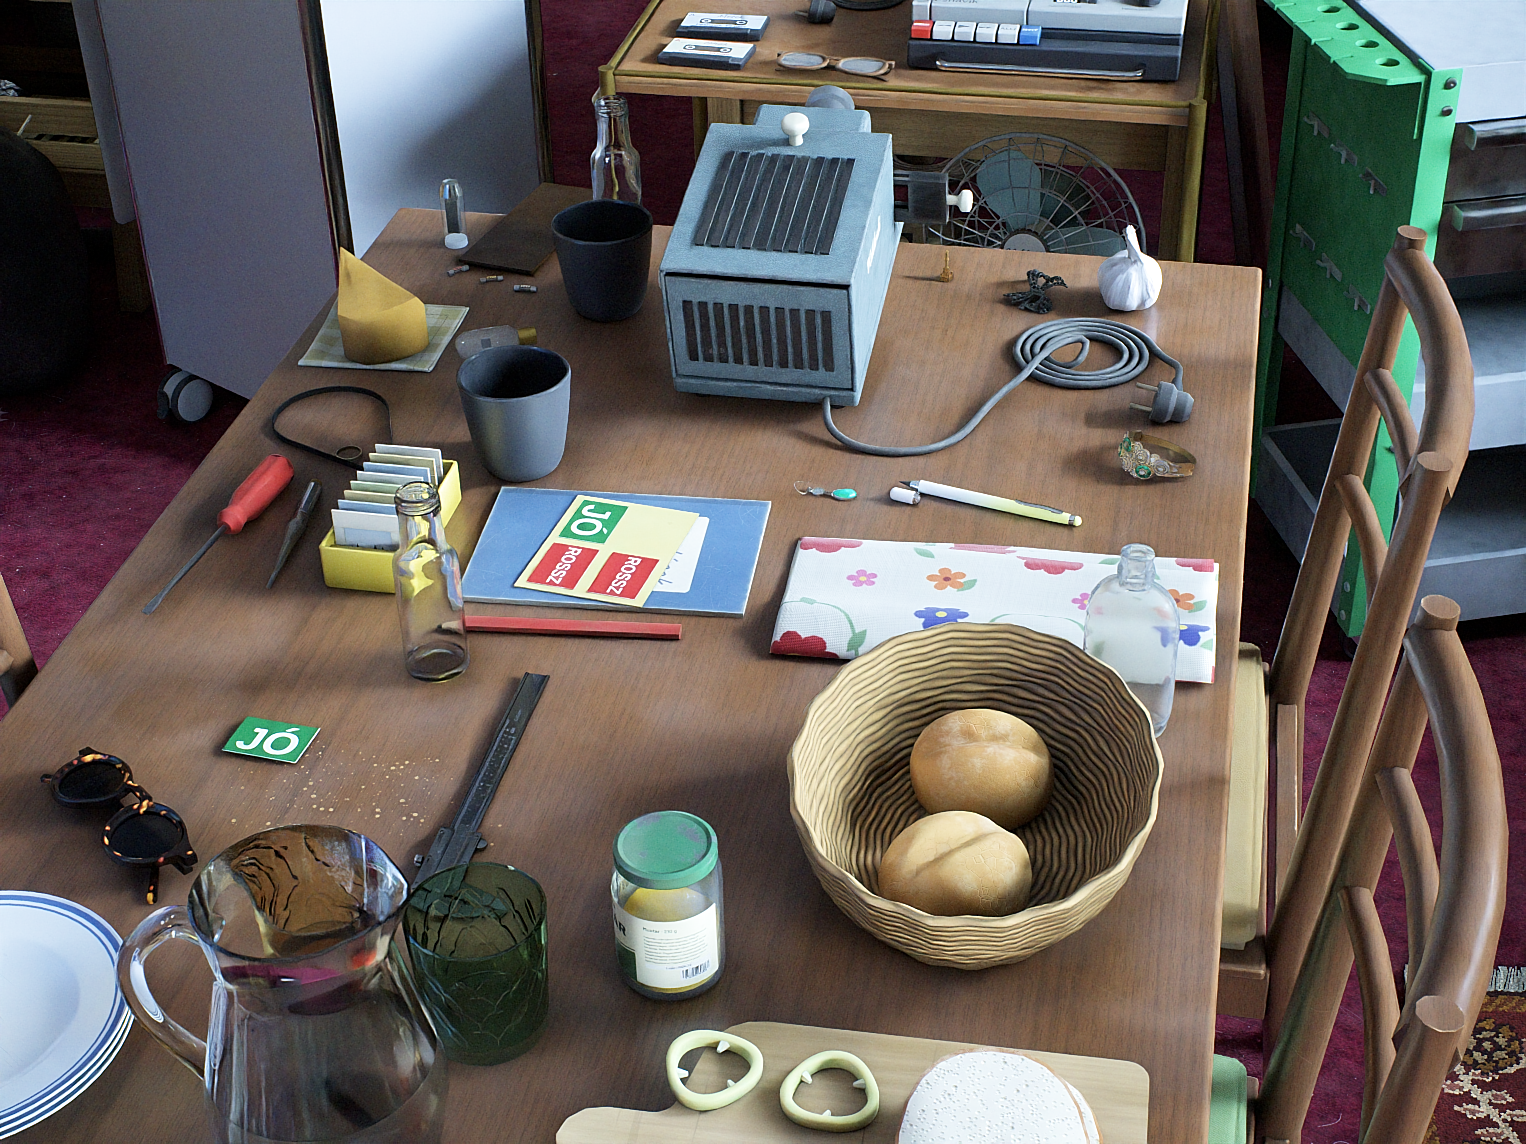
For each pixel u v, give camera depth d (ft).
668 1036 4.132
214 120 9.696
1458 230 7.882
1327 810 5.442
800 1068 3.945
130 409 11.081
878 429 5.883
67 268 11.069
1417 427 8.384
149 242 10.465
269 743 4.852
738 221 5.798
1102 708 4.605
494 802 4.689
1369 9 8.048
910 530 5.488
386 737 4.877
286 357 6.285
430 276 6.669
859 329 5.800
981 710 4.603
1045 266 6.619
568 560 5.382
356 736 4.882
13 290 10.805
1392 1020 4.530
